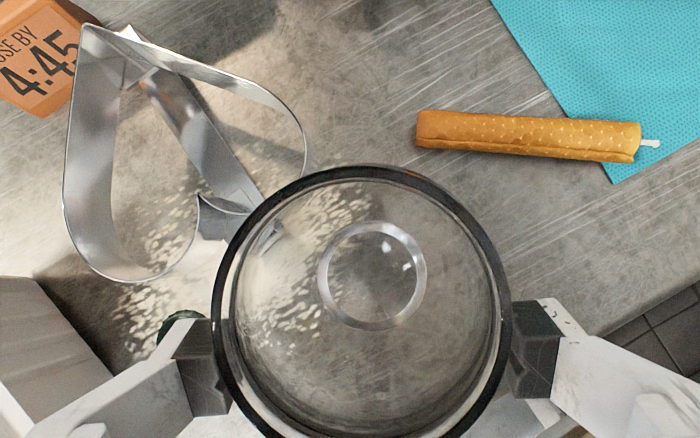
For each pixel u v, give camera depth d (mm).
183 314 192
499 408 821
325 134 198
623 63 191
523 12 195
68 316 200
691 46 189
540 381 87
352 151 197
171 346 86
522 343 83
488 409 822
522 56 195
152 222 200
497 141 178
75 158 151
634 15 192
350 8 201
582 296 187
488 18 197
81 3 210
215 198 155
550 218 190
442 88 196
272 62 202
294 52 202
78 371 176
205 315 196
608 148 172
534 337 83
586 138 171
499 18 197
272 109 200
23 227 204
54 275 201
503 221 191
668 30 190
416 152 195
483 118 177
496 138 177
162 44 206
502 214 191
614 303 186
